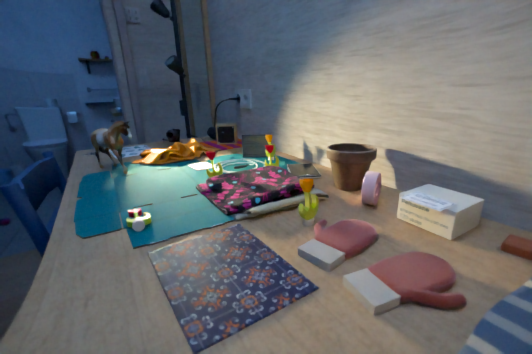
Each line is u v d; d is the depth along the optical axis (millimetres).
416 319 298
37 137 3411
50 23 3384
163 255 422
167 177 789
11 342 297
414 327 288
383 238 457
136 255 427
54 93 3520
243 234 475
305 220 500
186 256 418
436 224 460
